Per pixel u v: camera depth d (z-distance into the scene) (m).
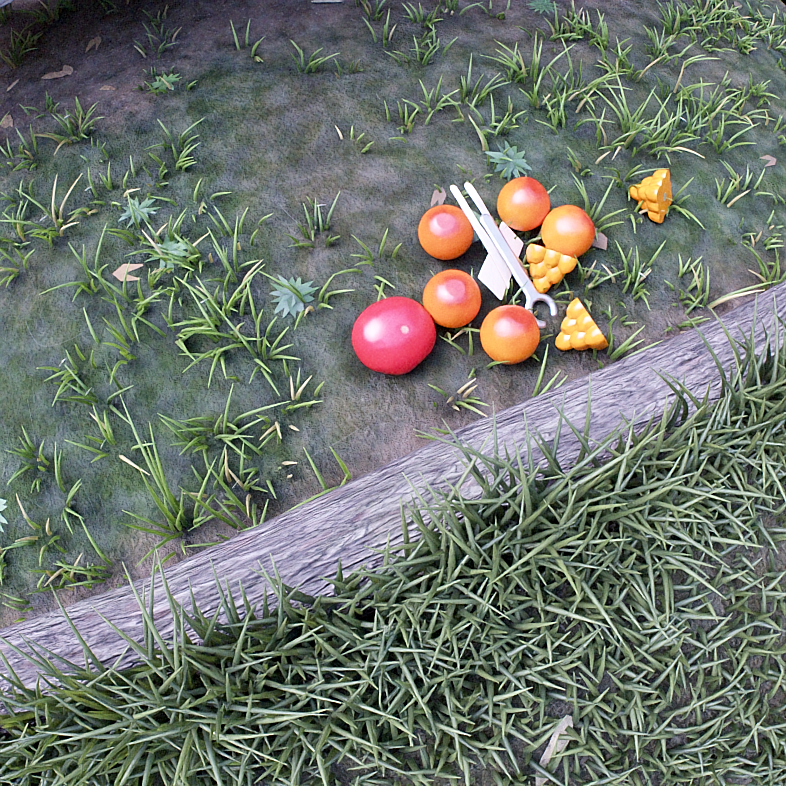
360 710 0.319
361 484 0.420
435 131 0.923
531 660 0.336
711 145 0.930
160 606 0.377
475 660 0.333
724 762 0.303
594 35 1.021
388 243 0.852
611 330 0.808
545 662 0.337
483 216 0.804
